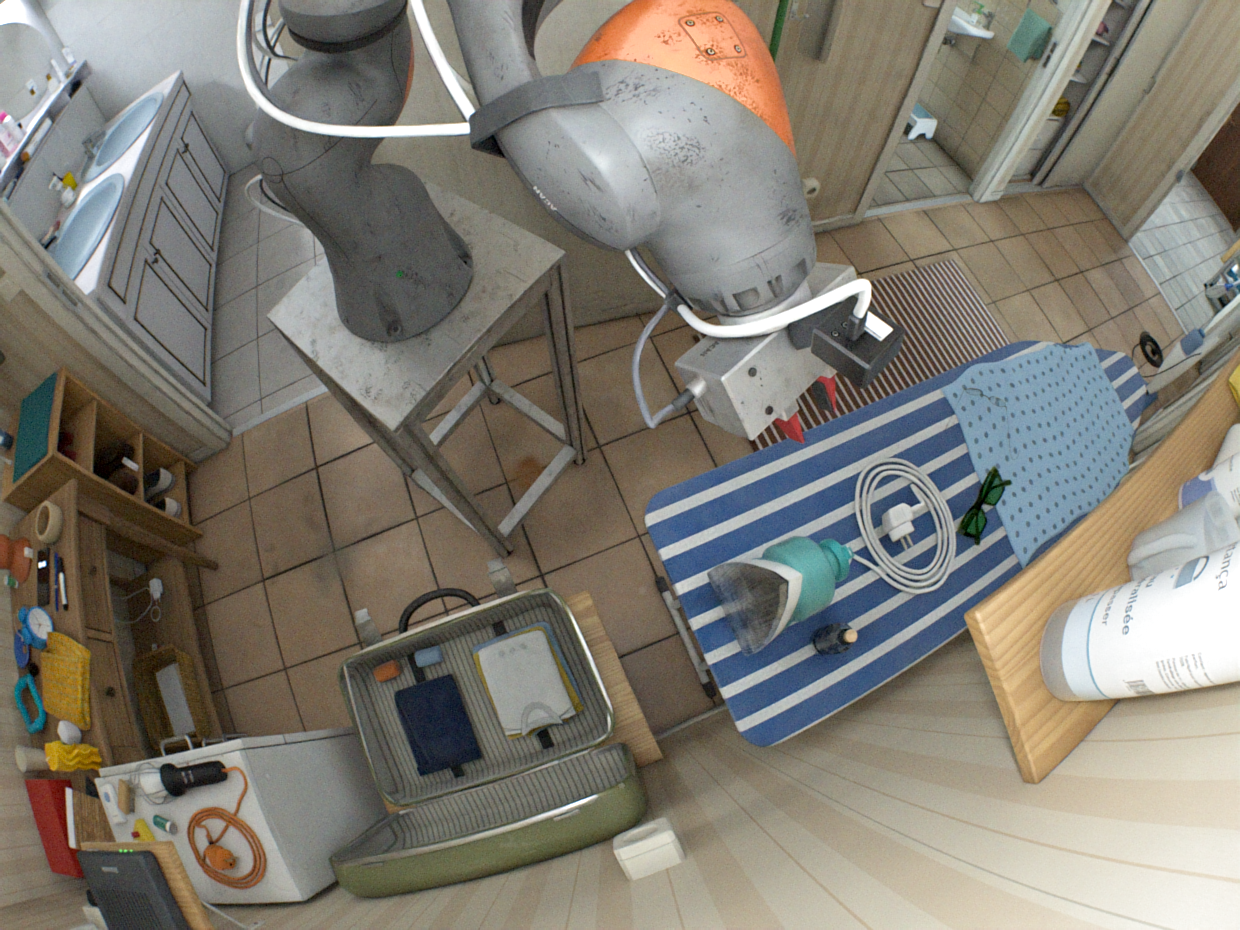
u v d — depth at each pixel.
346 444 1.719
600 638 1.118
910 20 1.146
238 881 0.544
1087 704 0.290
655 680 1.511
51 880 0.408
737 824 0.531
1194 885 0.081
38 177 0.924
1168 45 1.208
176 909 0.319
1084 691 0.257
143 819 0.547
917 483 0.792
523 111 0.233
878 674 0.697
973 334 1.970
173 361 1.422
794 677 0.695
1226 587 0.148
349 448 1.715
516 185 1.236
